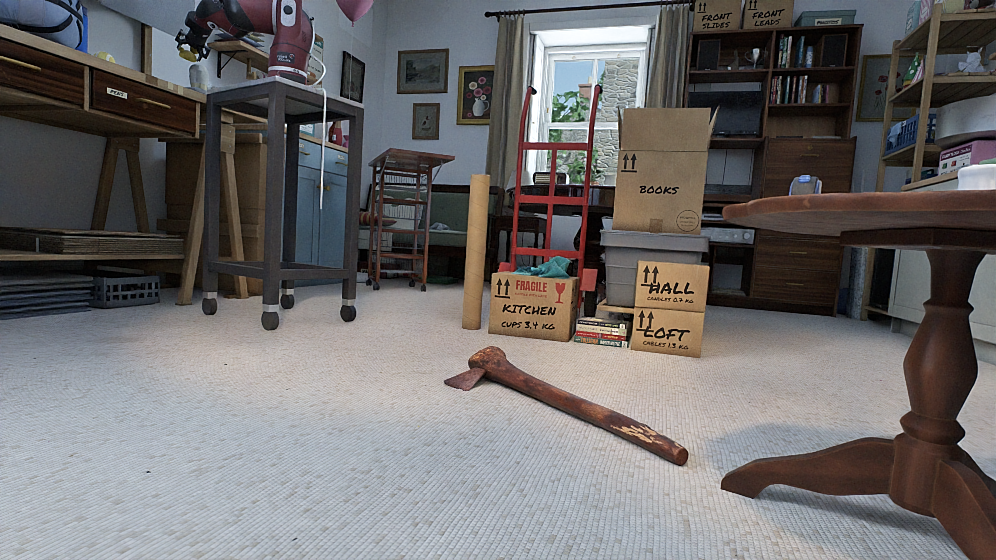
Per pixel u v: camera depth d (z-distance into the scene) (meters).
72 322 1.716
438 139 4.748
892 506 0.779
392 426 0.973
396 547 0.596
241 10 1.934
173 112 2.032
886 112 3.283
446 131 4.727
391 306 2.608
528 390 1.191
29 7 1.601
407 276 4.432
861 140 3.792
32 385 1.068
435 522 0.654
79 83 1.701
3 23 1.609
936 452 0.634
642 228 2.077
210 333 1.687
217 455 0.802
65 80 1.661
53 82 1.629
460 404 1.129
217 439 0.862
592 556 0.604
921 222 0.516
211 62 3.047
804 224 0.651
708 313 3.232
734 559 0.616
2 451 0.767
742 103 3.781
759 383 1.498
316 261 3.237
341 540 0.603
